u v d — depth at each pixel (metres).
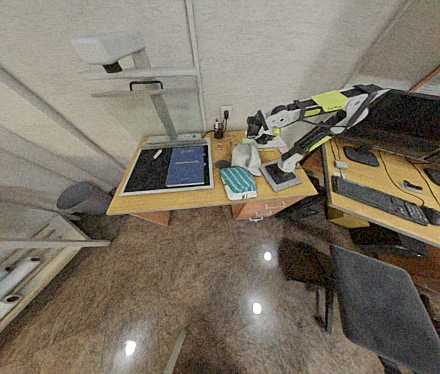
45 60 0.492
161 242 1.087
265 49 0.547
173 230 1.152
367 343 0.476
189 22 0.446
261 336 0.758
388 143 0.654
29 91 0.574
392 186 0.642
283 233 1.146
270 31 0.497
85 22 0.423
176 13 0.431
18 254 0.830
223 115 0.813
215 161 0.737
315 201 0.726
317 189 1.036
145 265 0.980
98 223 1.174
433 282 0.744
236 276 0.948
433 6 0.419
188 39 0.494
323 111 0.324
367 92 0.283
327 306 0.777
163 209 0.555
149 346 0.726
